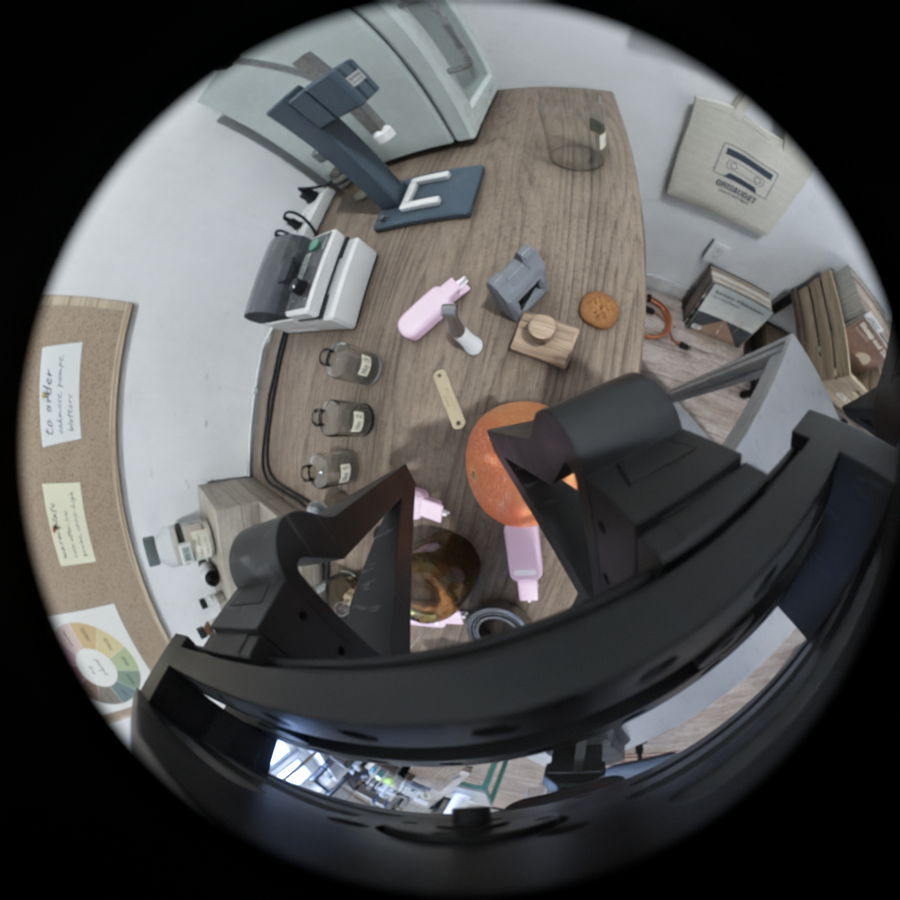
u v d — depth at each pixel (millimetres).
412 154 288
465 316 272
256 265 334
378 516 77
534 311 246
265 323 321
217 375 342
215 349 323
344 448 342
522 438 59
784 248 216
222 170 150
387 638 58
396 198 267
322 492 364
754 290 466
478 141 245
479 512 278
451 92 137
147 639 161
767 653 167
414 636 321
